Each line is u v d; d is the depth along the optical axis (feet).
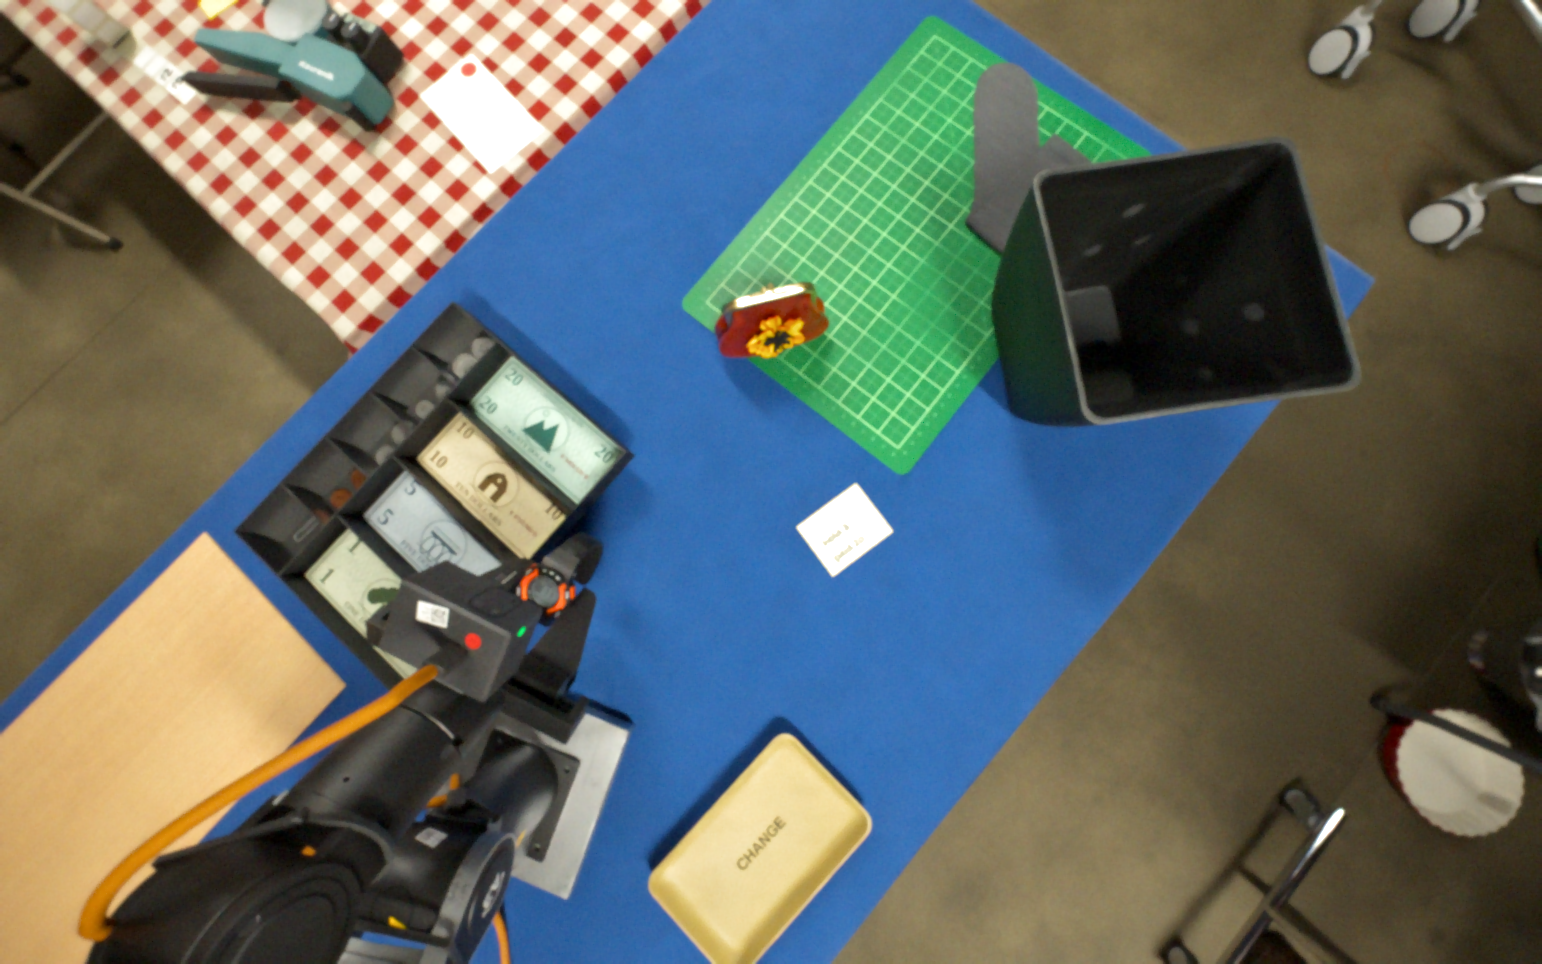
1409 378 4.011
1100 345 1.666
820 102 1.826
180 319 4.474
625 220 1.790
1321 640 3.771
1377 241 4.173
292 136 1.887
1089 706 3.767
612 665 1.583
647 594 1.609
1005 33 1.837
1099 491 1.602
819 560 1.604
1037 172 1.734
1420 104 4.323
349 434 1.553
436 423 1.556
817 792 1.502
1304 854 3.299
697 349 1.715
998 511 1.605
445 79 1.895
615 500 1.654
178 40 1.964
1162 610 3.840
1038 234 1.174
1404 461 3.925
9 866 1.559
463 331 1.612
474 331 1.621
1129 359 1.632
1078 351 1.652
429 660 0.803
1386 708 3.601
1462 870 3.533
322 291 1.795
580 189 1.813
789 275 1.731
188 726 1.597
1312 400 4.015
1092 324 1.659
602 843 1.514
